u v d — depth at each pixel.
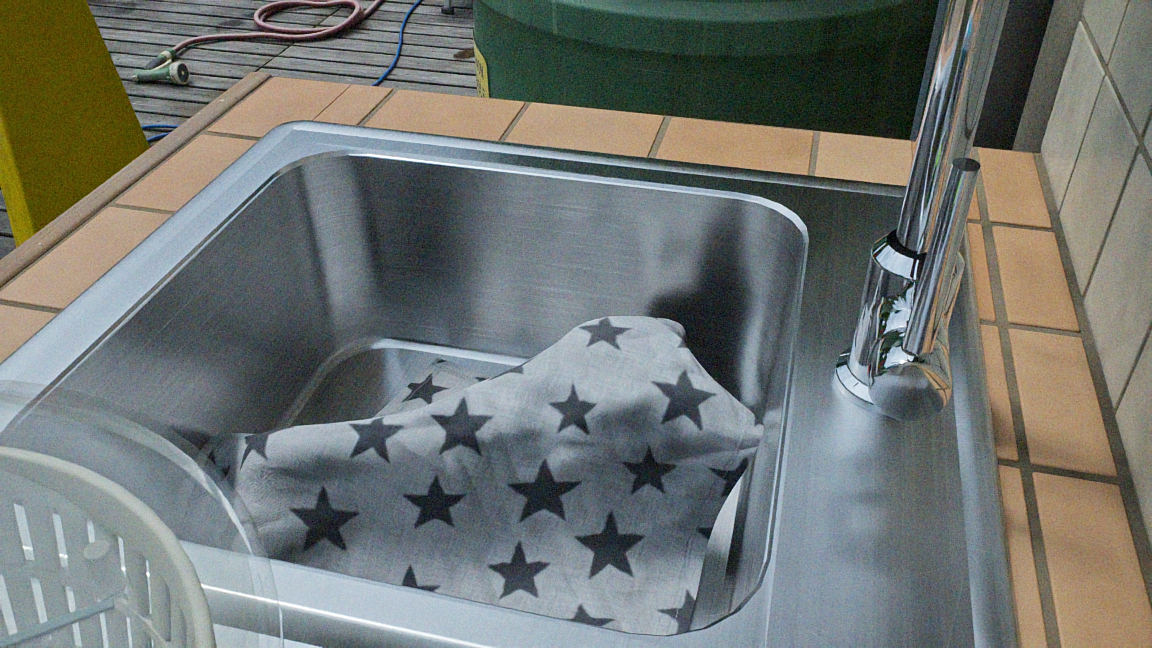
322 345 0.759
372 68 3.181
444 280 0.748
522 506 0.595
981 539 0.412
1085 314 0.550
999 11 0.375
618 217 0.684
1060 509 0.431
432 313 0.768
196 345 0.608
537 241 0.710
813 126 0.959
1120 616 0.386
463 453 0.577
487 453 0.578
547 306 0.738
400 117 0.758
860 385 0.482
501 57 1.038
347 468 0.573
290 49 3.320
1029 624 0.383
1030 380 0.502
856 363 0.482
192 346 0.604
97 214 0.642
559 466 0.586
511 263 0.725
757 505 0.526
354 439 0.574
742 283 0.685
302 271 0.722
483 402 0.582
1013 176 0.678
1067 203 0.611
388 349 0.784
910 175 0.428
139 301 0.557
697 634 0.376
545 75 0.989
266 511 0.567
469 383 0.747
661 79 0.926
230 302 0.639
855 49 0.917
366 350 0.783
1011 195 0.656
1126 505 0.434
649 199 0.671
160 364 0.576
